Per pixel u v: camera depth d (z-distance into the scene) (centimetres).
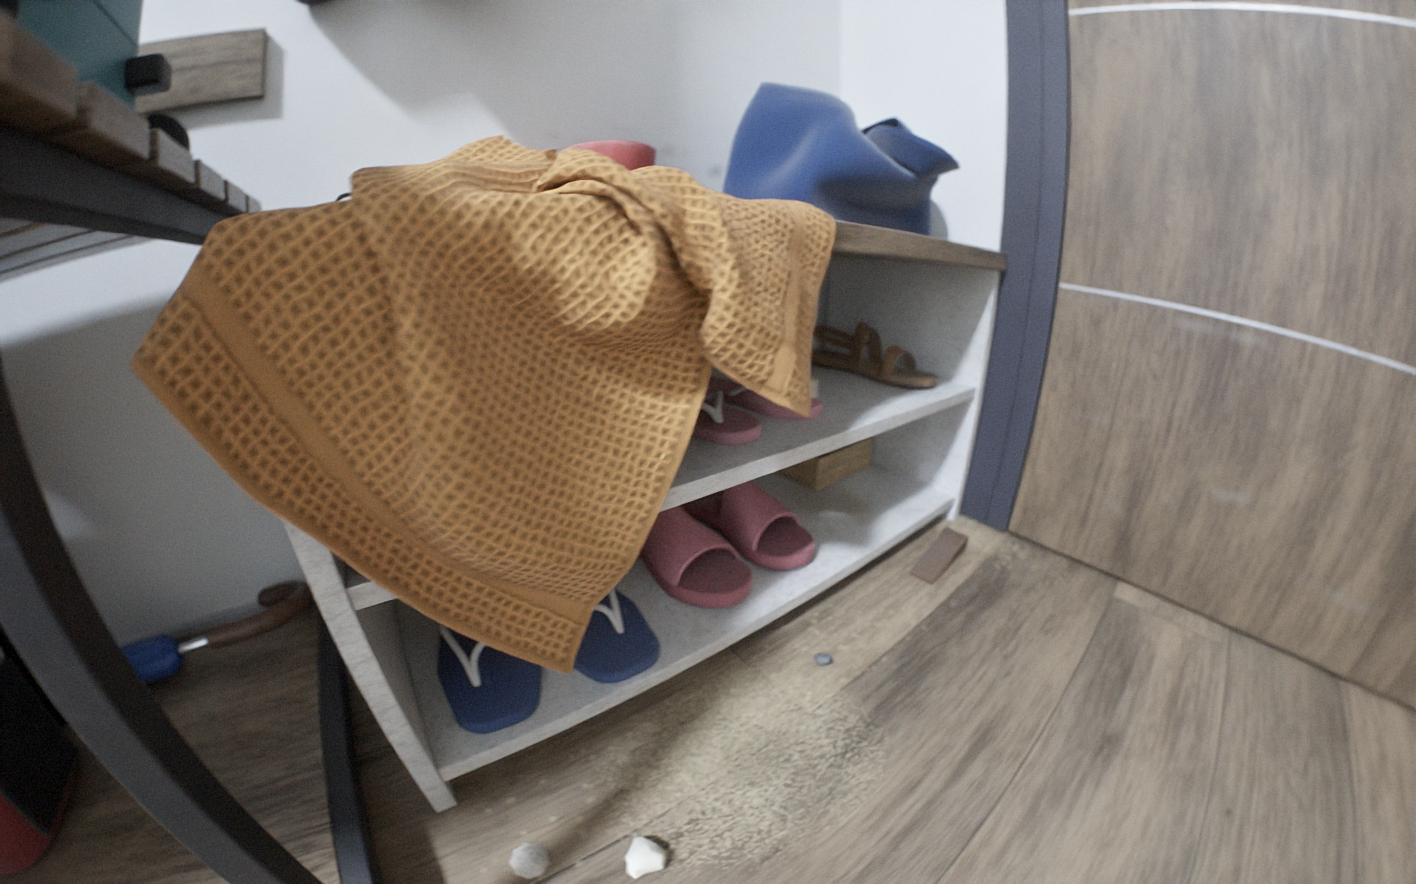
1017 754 38.3
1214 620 50.2
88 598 8.2
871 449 90.5
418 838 29.7
